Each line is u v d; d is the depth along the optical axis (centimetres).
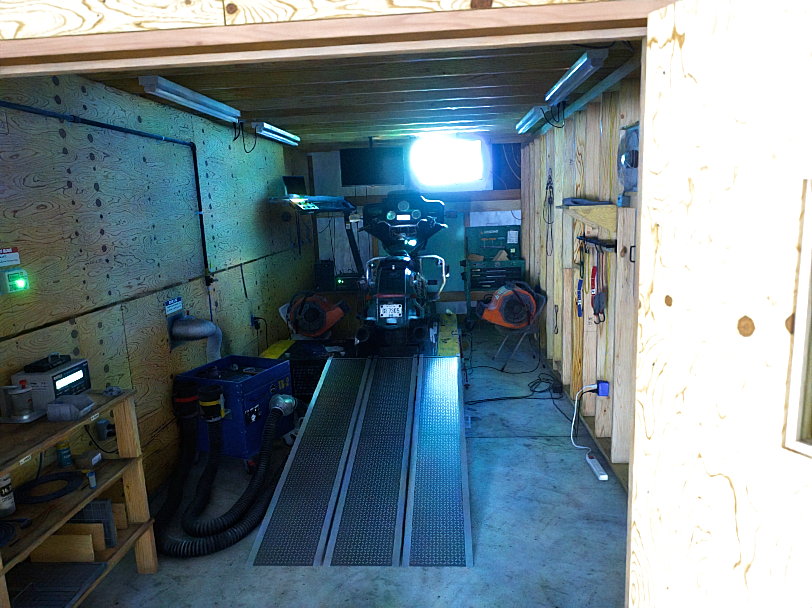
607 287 386.1
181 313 399.7
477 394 516.1
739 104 98.1
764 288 97.6
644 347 123.7
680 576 121.6
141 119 354.9
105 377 310.5
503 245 782.1
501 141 758.7
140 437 343.4
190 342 413.0
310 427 391.4
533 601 249.6
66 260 281.4
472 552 285.9
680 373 115.7
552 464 375.9
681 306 113.7
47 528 210.5
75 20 125.8
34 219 260.3
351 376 454.9
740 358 103.2
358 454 360.6
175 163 397.9
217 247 466.4
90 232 300.9
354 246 641.6
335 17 122.2
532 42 127.1
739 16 96.4
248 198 542.8
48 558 245.8
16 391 227.2
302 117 497.1
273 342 606.8
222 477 376.8
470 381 553.7
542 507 324.5
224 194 484.3
